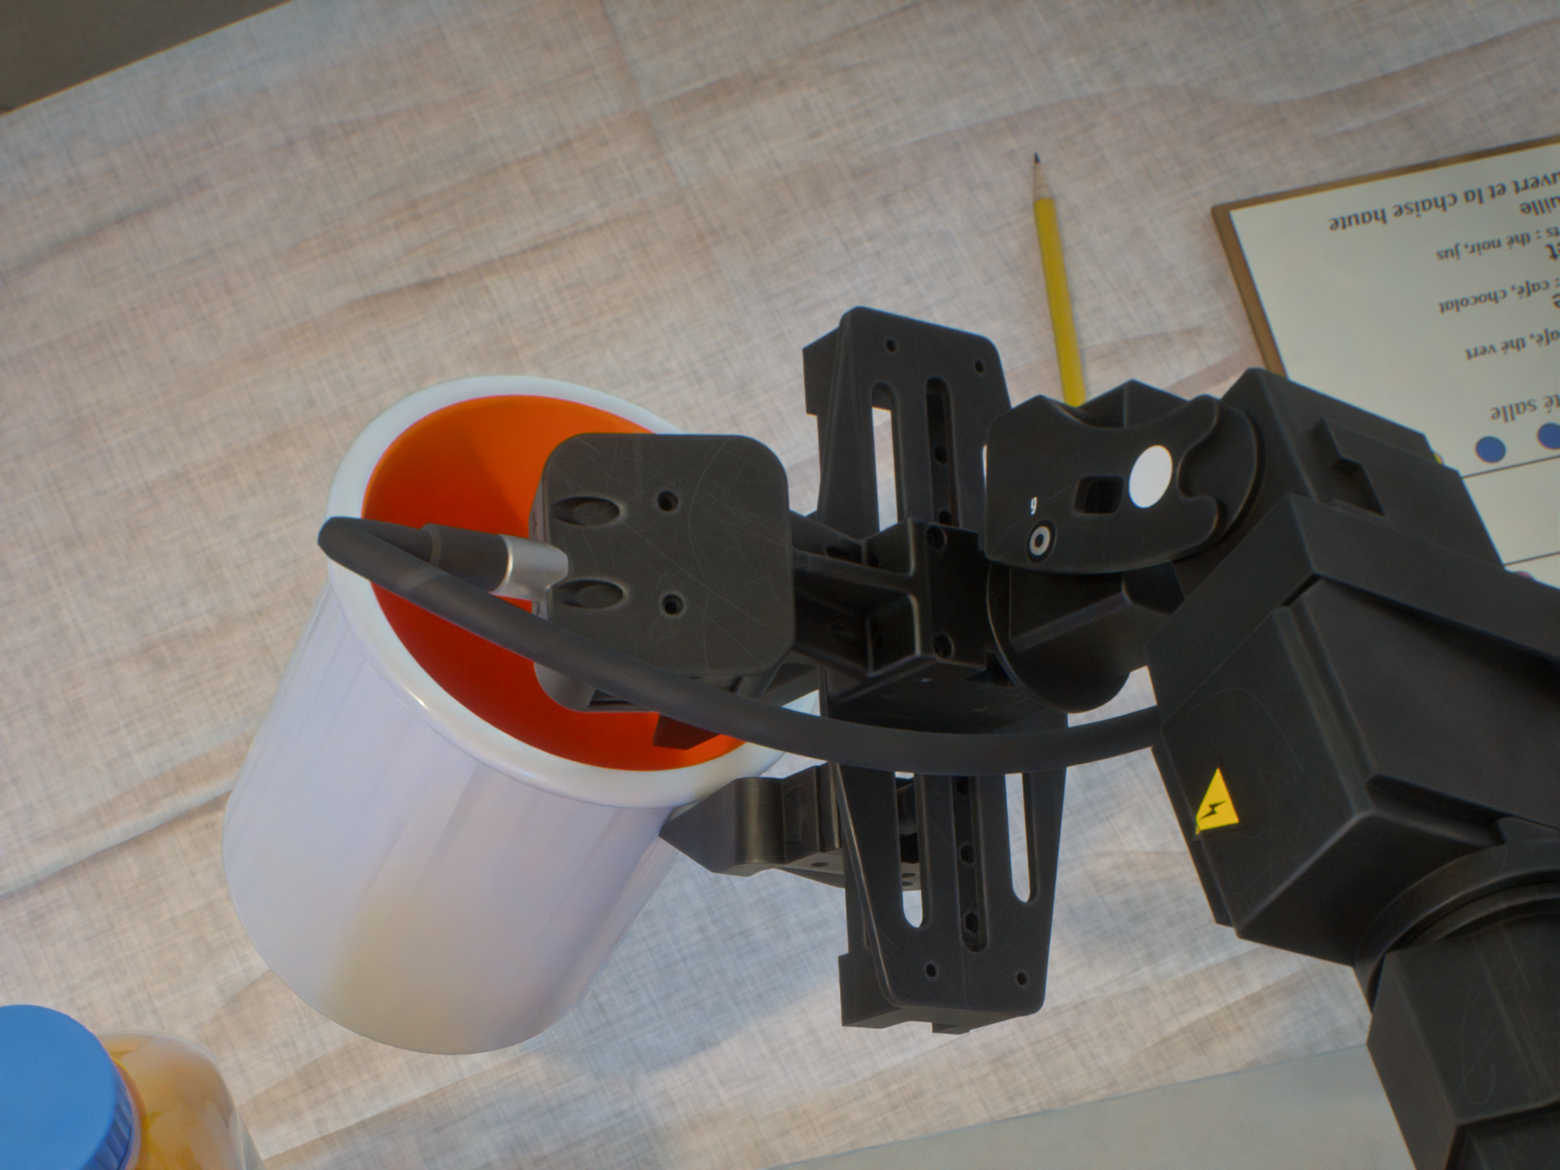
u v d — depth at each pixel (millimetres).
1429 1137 480
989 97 1006
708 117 998
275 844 758
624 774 687
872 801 617
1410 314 976
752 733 526
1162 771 510
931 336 647
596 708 575
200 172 982
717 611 559
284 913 766
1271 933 488
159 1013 903
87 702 938
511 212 987
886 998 613
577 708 575
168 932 912
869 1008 626
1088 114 1006
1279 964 905
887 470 964
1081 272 988
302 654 734
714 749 773
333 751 721
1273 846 481
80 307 971
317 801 734
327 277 979
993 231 992
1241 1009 901
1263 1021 899
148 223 978
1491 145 1004
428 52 995
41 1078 618
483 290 981
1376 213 989
